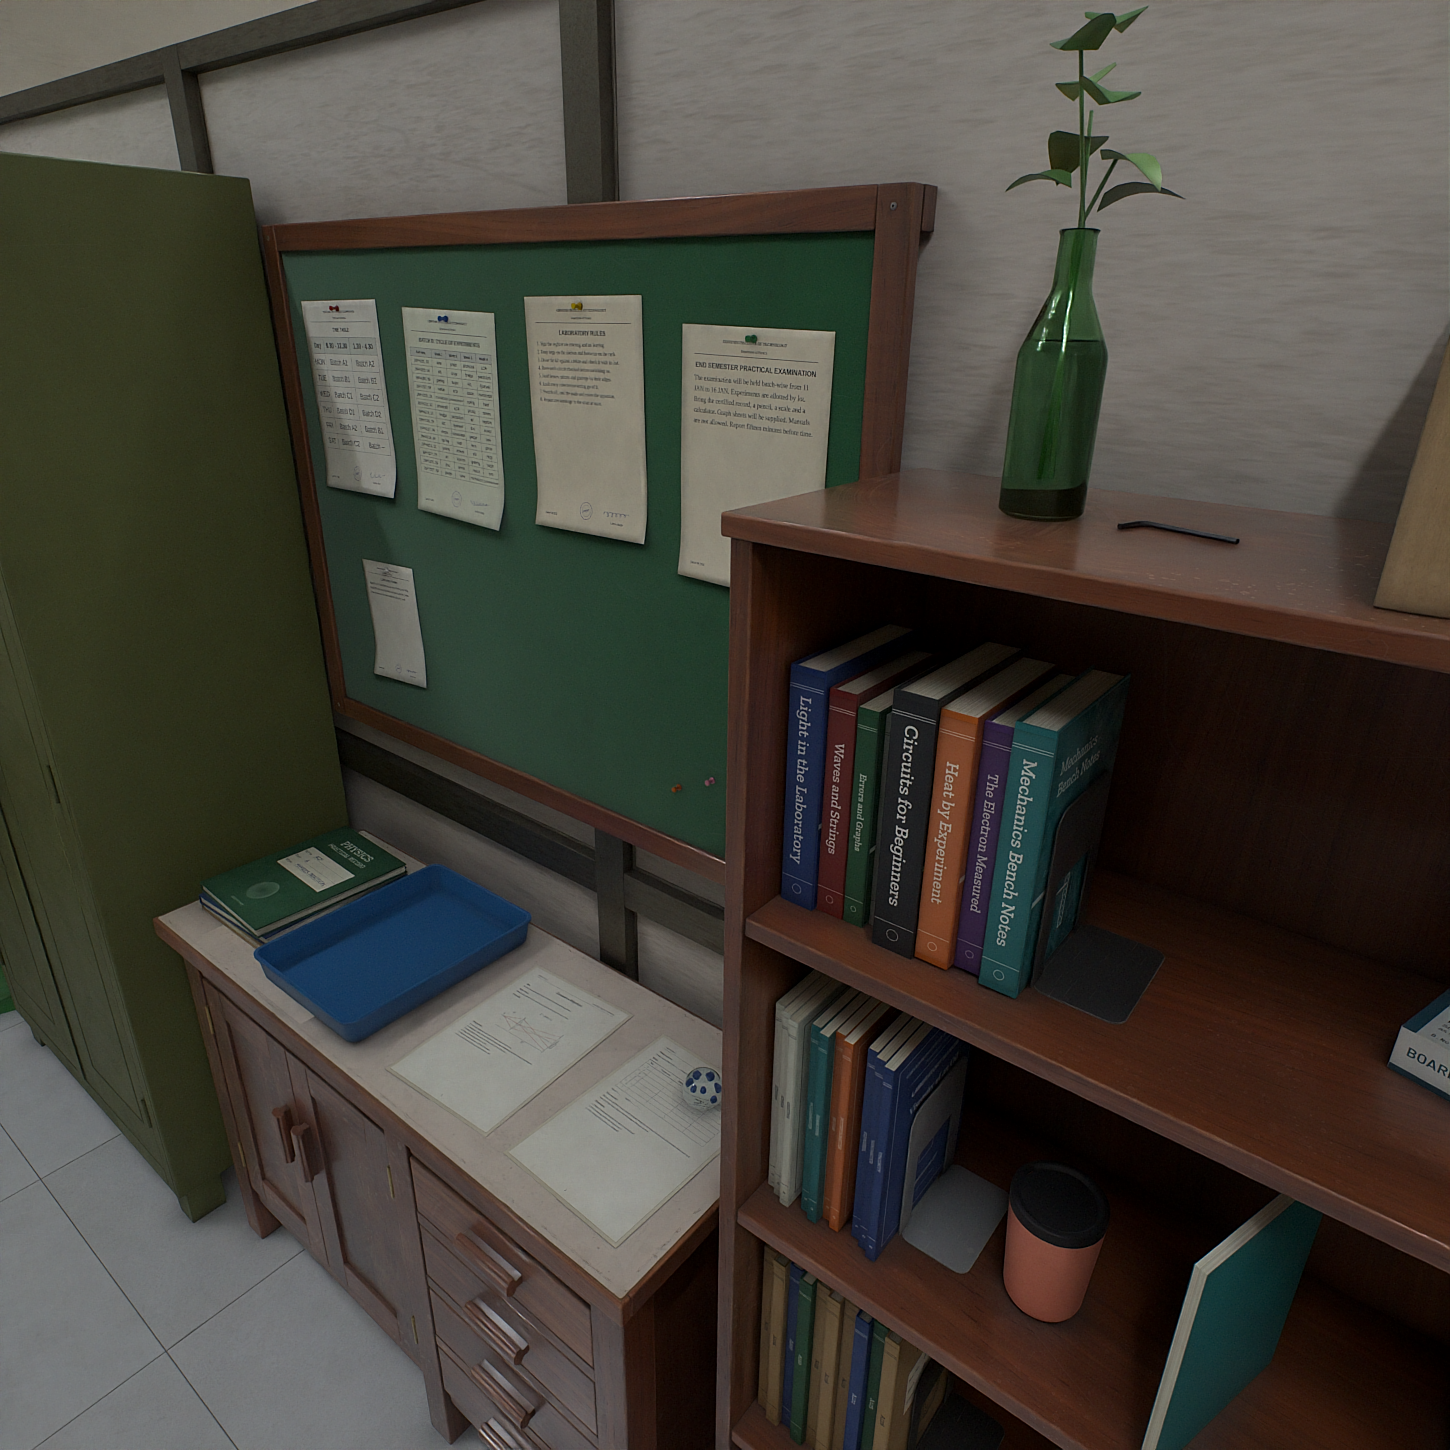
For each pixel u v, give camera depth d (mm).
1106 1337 928
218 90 1633
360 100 1422
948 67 906
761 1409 1222
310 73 1473
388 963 1606
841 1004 981
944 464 1025
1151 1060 742
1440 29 694
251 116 1598
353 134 1454
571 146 1175
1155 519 767
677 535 1234
